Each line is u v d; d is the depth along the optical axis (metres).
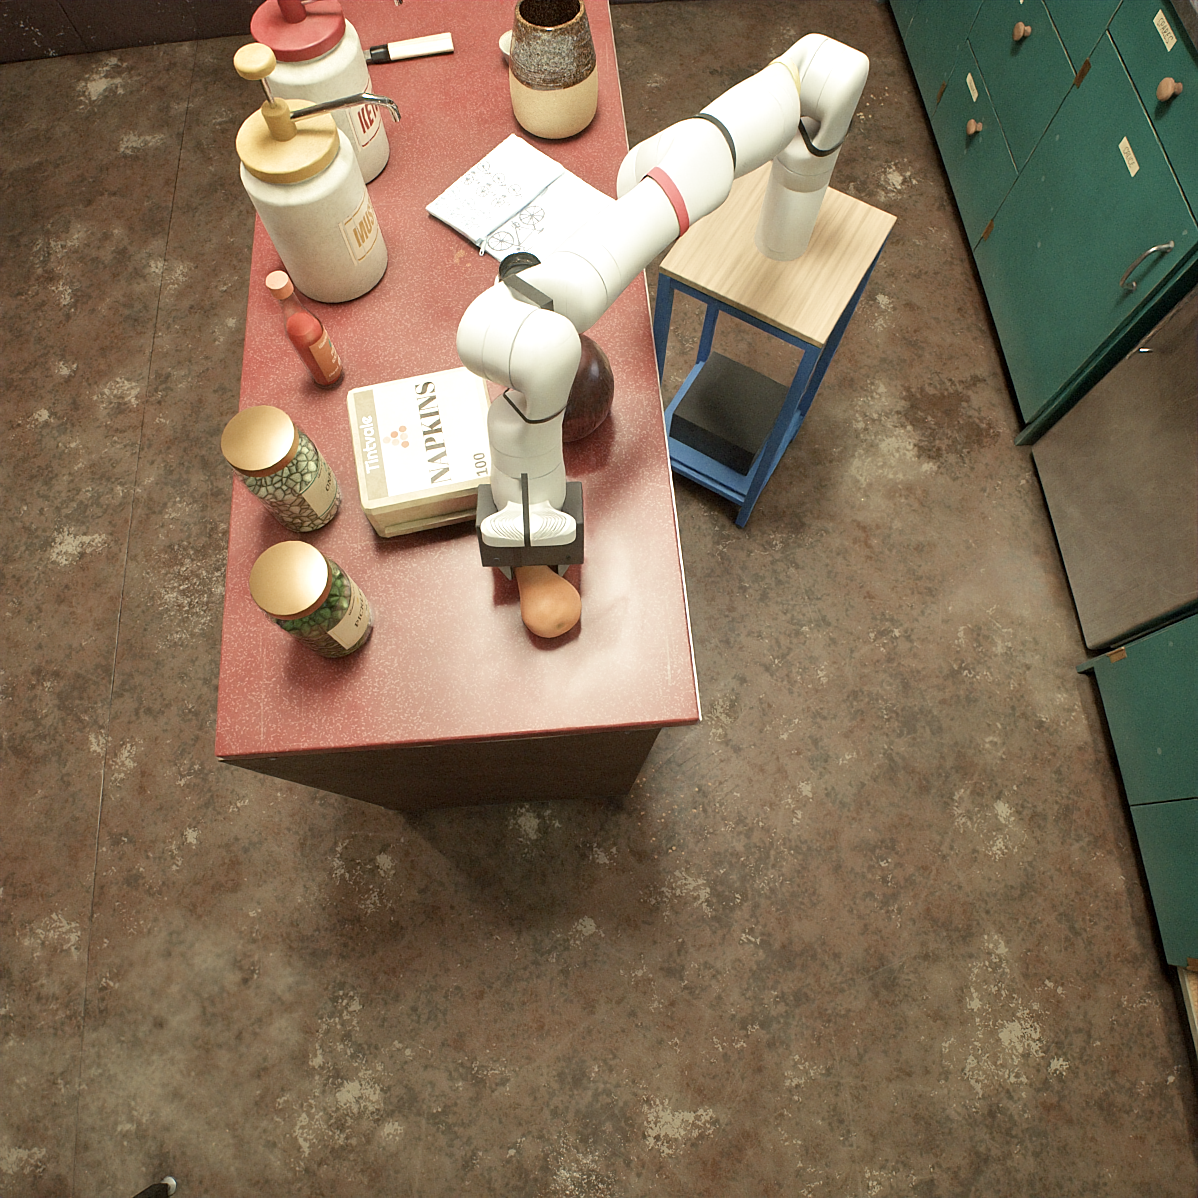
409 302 1.015
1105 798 1.698
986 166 1.936
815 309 1.232
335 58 0.912
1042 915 1.626
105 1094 1.546
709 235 1.280
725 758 1.741
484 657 0.867
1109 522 1.648
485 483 0.840
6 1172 1.500
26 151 2.344
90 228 2.239
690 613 1.845
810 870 1.665
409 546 0.909
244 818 1.715
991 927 1.621
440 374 0.881
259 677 0.863
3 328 2.134
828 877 1.659
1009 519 1.908
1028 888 1.644
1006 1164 1.483
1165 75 1.322
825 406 2.012
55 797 1.733
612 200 1.046
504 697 0.852
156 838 1.704
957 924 1.625
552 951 1.623
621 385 0.971
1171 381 1.433
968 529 1.901
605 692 0.853
